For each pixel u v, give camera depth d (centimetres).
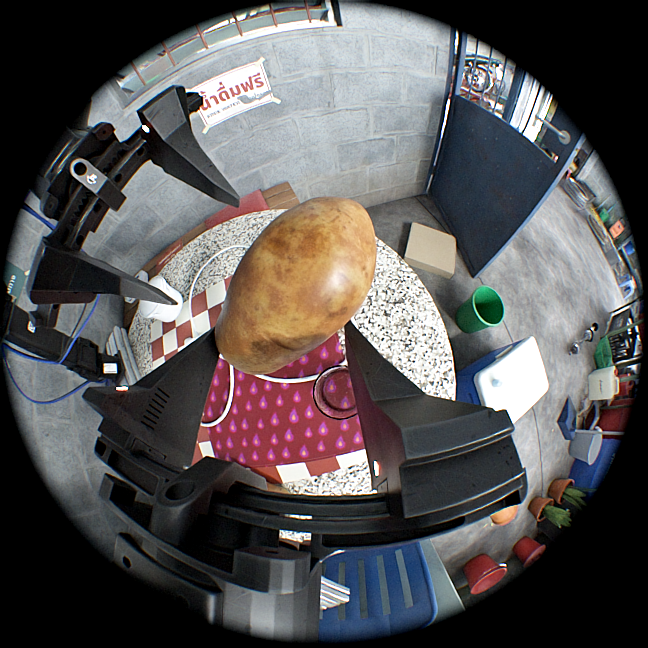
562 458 48.5
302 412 28.4
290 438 27.4
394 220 122.3
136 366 35.8
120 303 83.0
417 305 31.0
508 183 49.3
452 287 103.0
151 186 56.6
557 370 72.3
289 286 6.5
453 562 44.9
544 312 85.9
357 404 8.2
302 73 37.3
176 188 65.6
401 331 30.2
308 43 23.2
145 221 70.0
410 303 31.3
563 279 87.2
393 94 50.8
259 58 26.0
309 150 76.8
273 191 85.8
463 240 102.4
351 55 30.2
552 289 88.1
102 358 26.8
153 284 30.7
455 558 46.3
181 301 37.1
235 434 28.6
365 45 24.8
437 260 102.0
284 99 47.6
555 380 71.0
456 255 108.5
